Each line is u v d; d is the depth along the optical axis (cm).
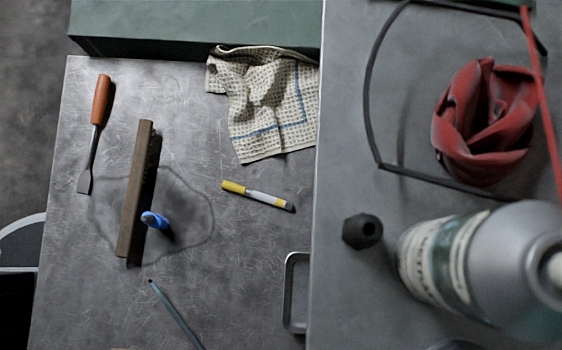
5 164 186.5
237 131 93.6
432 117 41.7
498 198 37.2
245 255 91.2
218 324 89.3
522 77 40.3
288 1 92.8
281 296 89.9
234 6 92.7
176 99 96.3
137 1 93.2
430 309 39.1
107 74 97.4
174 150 94.7
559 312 20.6
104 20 92.6
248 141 93.2
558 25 42.9
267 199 91.4
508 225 22.7
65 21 195.8
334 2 43.5
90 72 97.5
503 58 42.5
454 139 37.1
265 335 88.9
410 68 42.4
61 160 94.6
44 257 91.6
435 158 41.1
